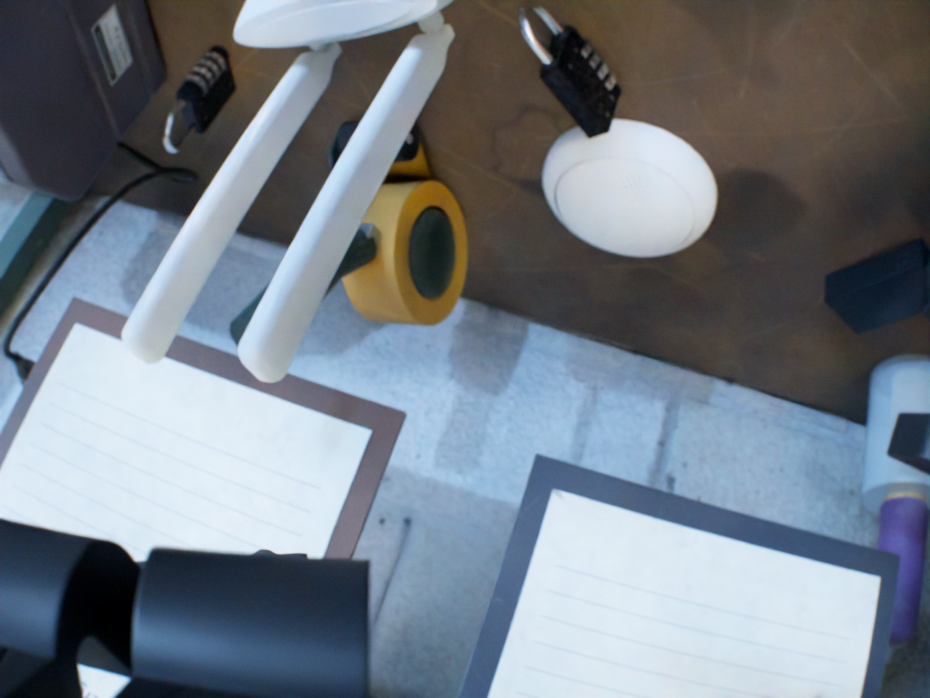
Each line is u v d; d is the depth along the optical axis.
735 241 0.574
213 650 0.053
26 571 0.055
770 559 0.380
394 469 0.697
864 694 0.343
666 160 0.500
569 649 0.355
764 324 0.650
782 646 0.357
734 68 0.439
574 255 0.657
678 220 0.533
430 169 0.619
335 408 0.410
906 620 0.506
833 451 0.727
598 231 0.567
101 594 0.060
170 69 0.597
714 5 0.405
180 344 0.423
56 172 0.492
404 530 0.670
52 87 0.453
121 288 0.771
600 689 0.345
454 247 0.644
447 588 0.645
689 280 0.635
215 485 0.384
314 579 0.058
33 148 0.456
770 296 0.615
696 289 0.642
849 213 0.505
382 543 0.663
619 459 0.713
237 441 0.397
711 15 0.412
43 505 0.369
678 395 0.752
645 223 0.540
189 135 0.557
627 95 0.489
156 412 0.401
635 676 0.349
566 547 0.380
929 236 0.490
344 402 0.413
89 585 0.058
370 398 0.729
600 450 0.716
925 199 0.464
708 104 0.471
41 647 0.051
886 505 0.573
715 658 0.354
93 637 0.058
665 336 0.717
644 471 0.708
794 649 0.356
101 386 0.406
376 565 0.653
